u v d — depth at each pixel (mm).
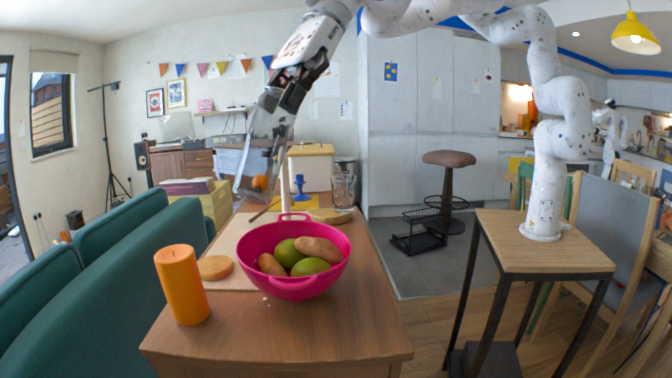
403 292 1720
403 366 1142
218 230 1564
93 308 471
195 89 2974
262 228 536
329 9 387
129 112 2929
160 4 2038
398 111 2646
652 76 1869
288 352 353
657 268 576
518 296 1551
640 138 2670
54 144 2035
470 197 2978
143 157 2766
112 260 625
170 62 2833
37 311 358
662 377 494
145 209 1001
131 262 678
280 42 2932
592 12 1396
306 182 1122
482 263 1997
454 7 444
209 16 2710
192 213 1153
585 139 476
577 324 1180
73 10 1348
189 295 378
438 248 2284
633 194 624
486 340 588
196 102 3020
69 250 561
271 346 363
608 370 784
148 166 2789
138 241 759
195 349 339
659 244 554
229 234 730
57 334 325
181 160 2744
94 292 496
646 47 743
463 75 2591
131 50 2696
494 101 2693
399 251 2264
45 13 1061
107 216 780
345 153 3377
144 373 611
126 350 555
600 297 479
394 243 2351
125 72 2768
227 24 2793
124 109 2907
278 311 442
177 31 2729
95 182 2772
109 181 2680
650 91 2141
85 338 410
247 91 3057
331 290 503
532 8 436
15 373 150
